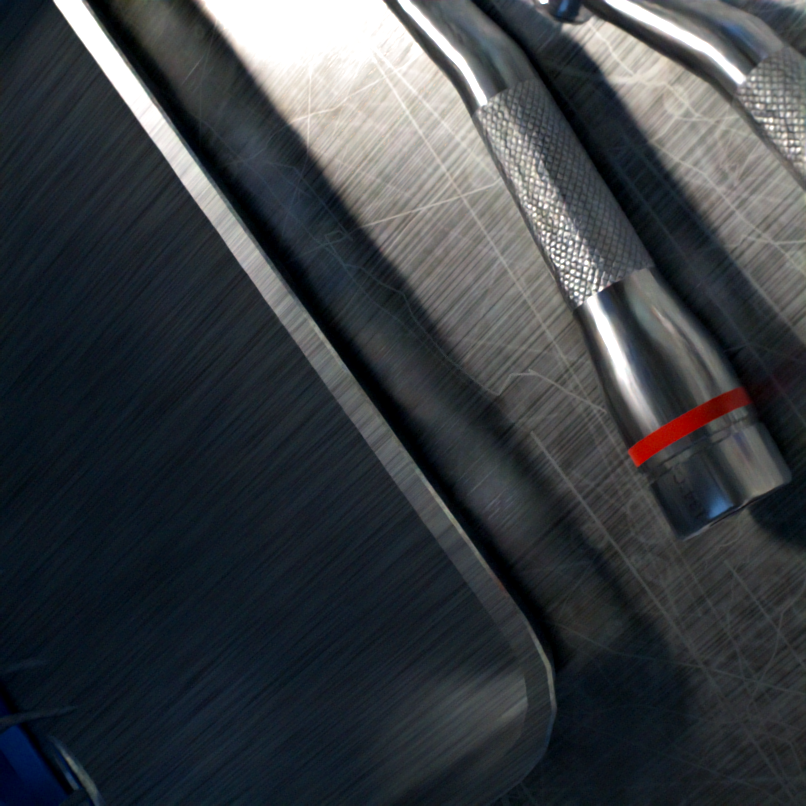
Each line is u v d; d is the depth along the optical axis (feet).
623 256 1.134
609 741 1.253
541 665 1.201
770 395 1.153
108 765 1.477
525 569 1.261
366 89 1.254
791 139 1.058
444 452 1.276
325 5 1.258
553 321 1.217
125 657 1.447
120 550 1.429
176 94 1.331
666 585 1.212
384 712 1.335
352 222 1.278
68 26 1.363
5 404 1.460
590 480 1.225
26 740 1.508
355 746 1.353
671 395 1.111
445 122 1.229
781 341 1.143
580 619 1.247
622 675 1.239
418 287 1.262
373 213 1.269
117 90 1.351
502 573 1.257
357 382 1.233
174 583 1.409
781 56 1.069
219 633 1.396
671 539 1.204
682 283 1.168
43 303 1.422
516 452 1.248
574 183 1.142
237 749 1.408
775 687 1.186
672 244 1.166
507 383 1.242
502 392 1.245
